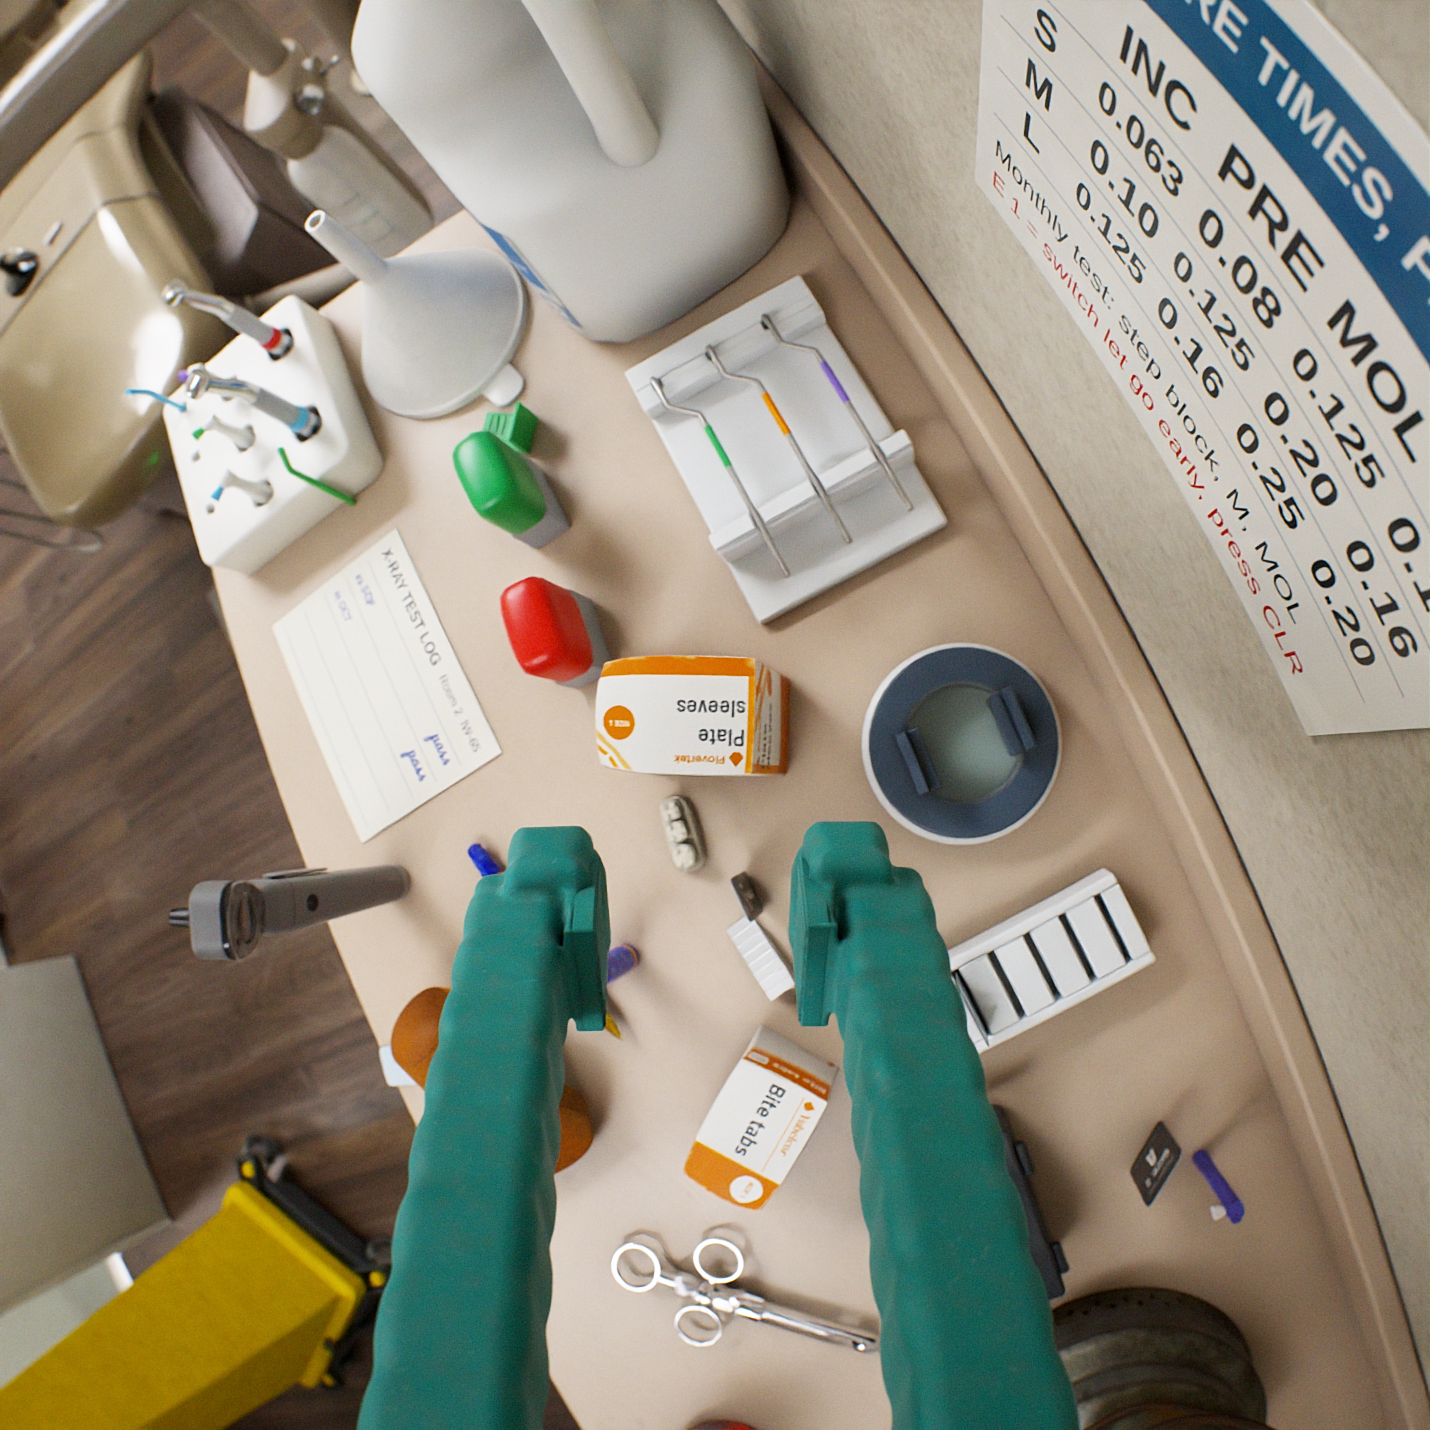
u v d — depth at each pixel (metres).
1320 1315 0.338
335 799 0.476
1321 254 0.120
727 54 0.318
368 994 0.464
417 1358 0.118
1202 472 0.210
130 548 1.625
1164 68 0.128
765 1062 0.371
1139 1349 0.325
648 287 0.405
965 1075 0.178
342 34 1.415
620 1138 0.426
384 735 0.470
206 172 1.247
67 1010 1.516
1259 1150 0.355
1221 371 0.174
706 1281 0.401
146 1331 0.969
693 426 0.434
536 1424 0.121
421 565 0.473
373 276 0.409
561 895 0.236
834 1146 0.402
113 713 1.605
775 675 0.386
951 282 0.336
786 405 0.424
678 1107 0.421
